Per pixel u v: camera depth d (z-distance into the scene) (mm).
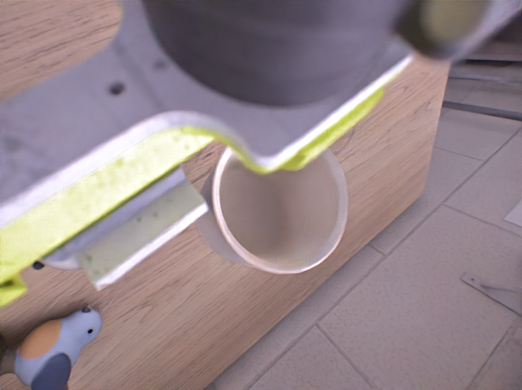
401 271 549
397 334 464
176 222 76
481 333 435
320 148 65
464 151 777
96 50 183
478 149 769
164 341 348
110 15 180
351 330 488
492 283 488
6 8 152
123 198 66
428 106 490
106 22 180
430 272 532
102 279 70
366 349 459
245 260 122
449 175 720
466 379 397
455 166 740
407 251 580
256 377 468
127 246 72
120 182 59
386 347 453
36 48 166
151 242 73
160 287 306
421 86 447
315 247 147
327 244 141
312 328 507
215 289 363
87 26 175
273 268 125
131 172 59
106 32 182
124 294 281
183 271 316
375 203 535
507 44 1155
